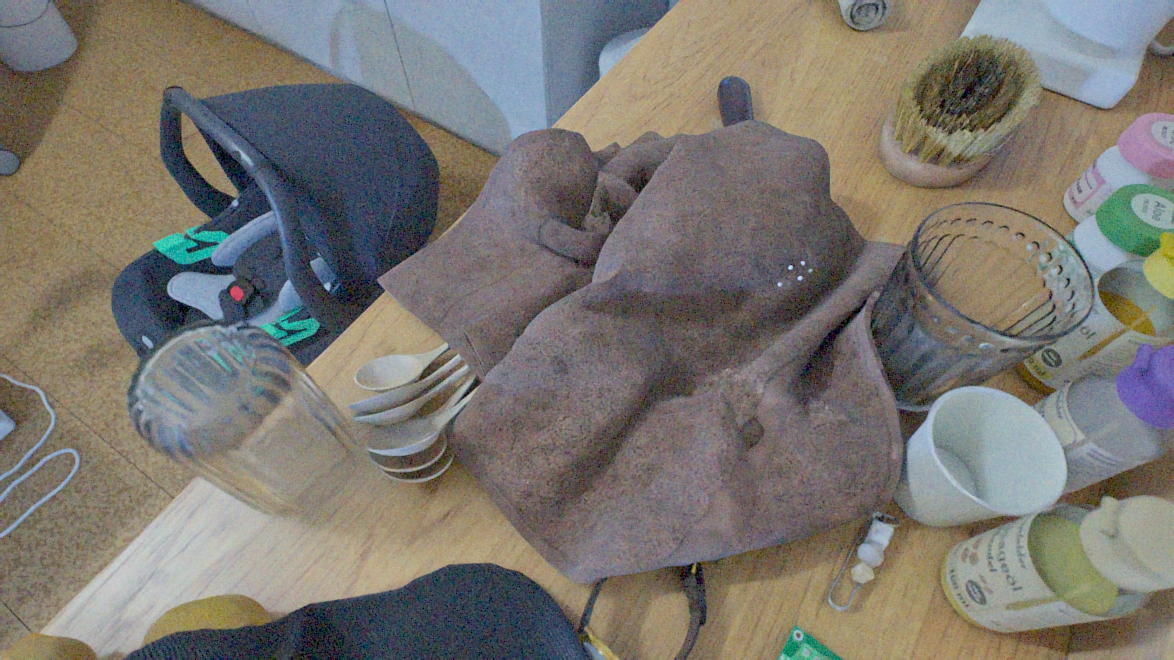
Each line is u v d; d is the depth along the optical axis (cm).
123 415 129.2
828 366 34.8
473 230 40.3
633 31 134.9
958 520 29.3
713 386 32.5
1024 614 25.3
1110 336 30.2
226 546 30.7
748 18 54.0
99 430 127.4
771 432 30.4
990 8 49.9
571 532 30.6
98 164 166.6
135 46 193.1
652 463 31.1
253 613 26.2
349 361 36.1
